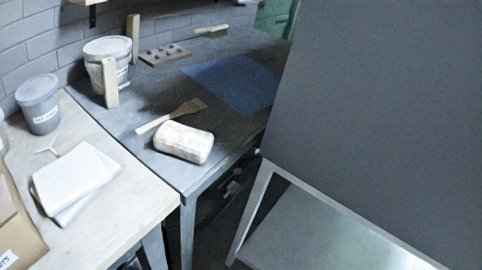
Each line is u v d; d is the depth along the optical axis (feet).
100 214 1.434
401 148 1.558
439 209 1.531
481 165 1.182
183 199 1.759
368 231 4.407
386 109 1.510
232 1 4.201
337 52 1.529
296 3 7.136
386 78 1.416
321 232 4.251
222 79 3.023
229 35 4.353
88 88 2.409
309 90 1.783
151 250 2.011
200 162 1.907
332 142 1.874
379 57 1.380
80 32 2.191
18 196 1.137
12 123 1.749
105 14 2.350
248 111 2.619
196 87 2.784
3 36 1.328
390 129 1.553
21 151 1.567
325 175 2.051
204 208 4.234
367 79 1.497
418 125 1.412
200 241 4.487
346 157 1.860
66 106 2.119
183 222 2.345
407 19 1.149
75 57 2.311
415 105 1.370
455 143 1.277
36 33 1.687
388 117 1.525
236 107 2.630
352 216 2.145
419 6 1.058
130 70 2.829
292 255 3.821
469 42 0.947
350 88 1.598
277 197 5.652
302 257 3.817
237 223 4.954
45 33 1.789
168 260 3.385
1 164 1.020
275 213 4.405
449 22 0.981
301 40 1.629
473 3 0.803
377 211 1.902
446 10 0.956
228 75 3.130
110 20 2.463
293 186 4.967
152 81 2.721
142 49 3.188
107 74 1.984
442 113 1.267
